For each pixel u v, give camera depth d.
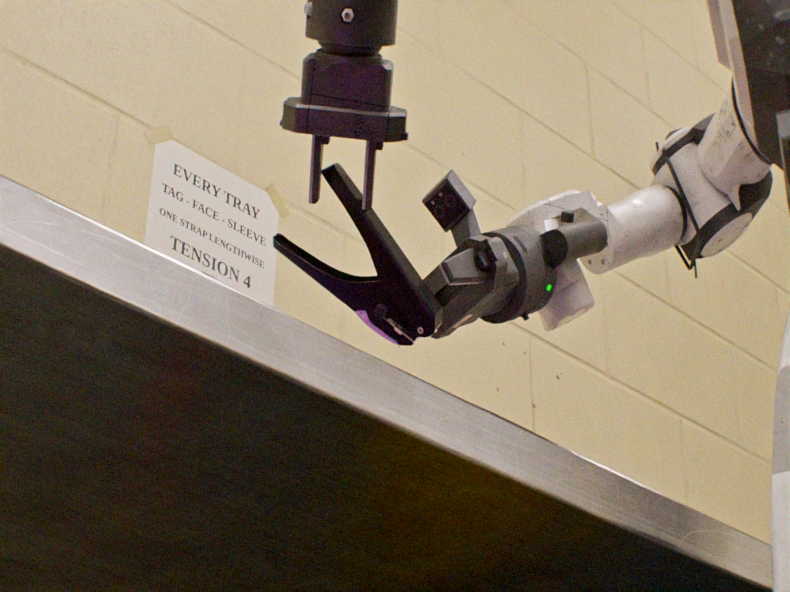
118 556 1.079
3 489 0.984
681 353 2.638
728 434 2.660
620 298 2.555
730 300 2.838
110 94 1.872
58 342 0.818
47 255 0.757
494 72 2.522
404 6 2.403
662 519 1.069
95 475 0.963
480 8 2.564
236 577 1.110
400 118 1.326
